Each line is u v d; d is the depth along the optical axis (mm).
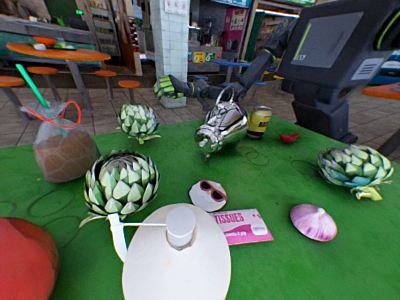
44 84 3263
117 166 230
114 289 223
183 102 2953
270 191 382
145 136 485
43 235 198
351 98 4226
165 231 159
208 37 7192
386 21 501
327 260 275
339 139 928
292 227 313
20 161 409
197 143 417
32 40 3983
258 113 537
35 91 285
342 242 302
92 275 234
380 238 319
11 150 440
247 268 251
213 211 323
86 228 283
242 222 288
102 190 220
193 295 141
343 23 569
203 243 160
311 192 393
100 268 240
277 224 314
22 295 158
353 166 360
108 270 238
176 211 155
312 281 250
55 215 300
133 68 5124
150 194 249
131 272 155
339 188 414
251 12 5785
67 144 323
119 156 250
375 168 350
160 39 2330
